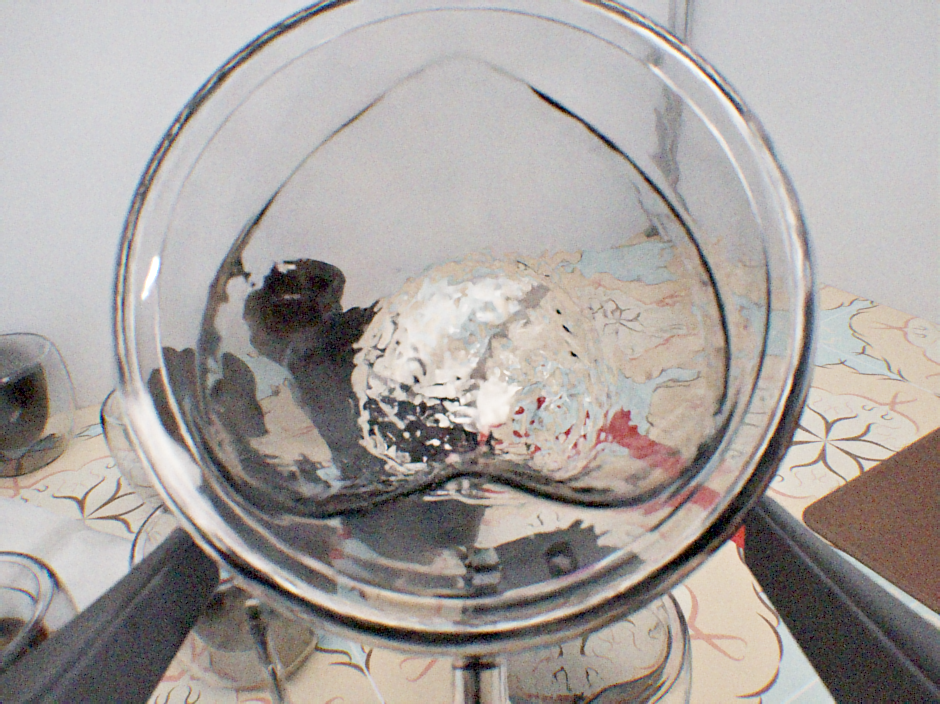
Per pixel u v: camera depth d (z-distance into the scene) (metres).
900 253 0.668
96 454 0.564
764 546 0.100
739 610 0.392
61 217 0.563
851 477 0.481
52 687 0.069
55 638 0.075
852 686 0.077
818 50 0.678
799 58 0.697
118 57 0.542
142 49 0.548
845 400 0.561
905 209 0.652
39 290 0.574
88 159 0.558
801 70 0.699
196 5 0.556
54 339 0.594
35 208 0.551
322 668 0.377
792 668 0.359
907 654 0.069
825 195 0.717
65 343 0.600
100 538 0.445
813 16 0.672
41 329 0.586
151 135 0.574
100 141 0.557
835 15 0.654
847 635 0.077
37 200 0.550
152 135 0.574
